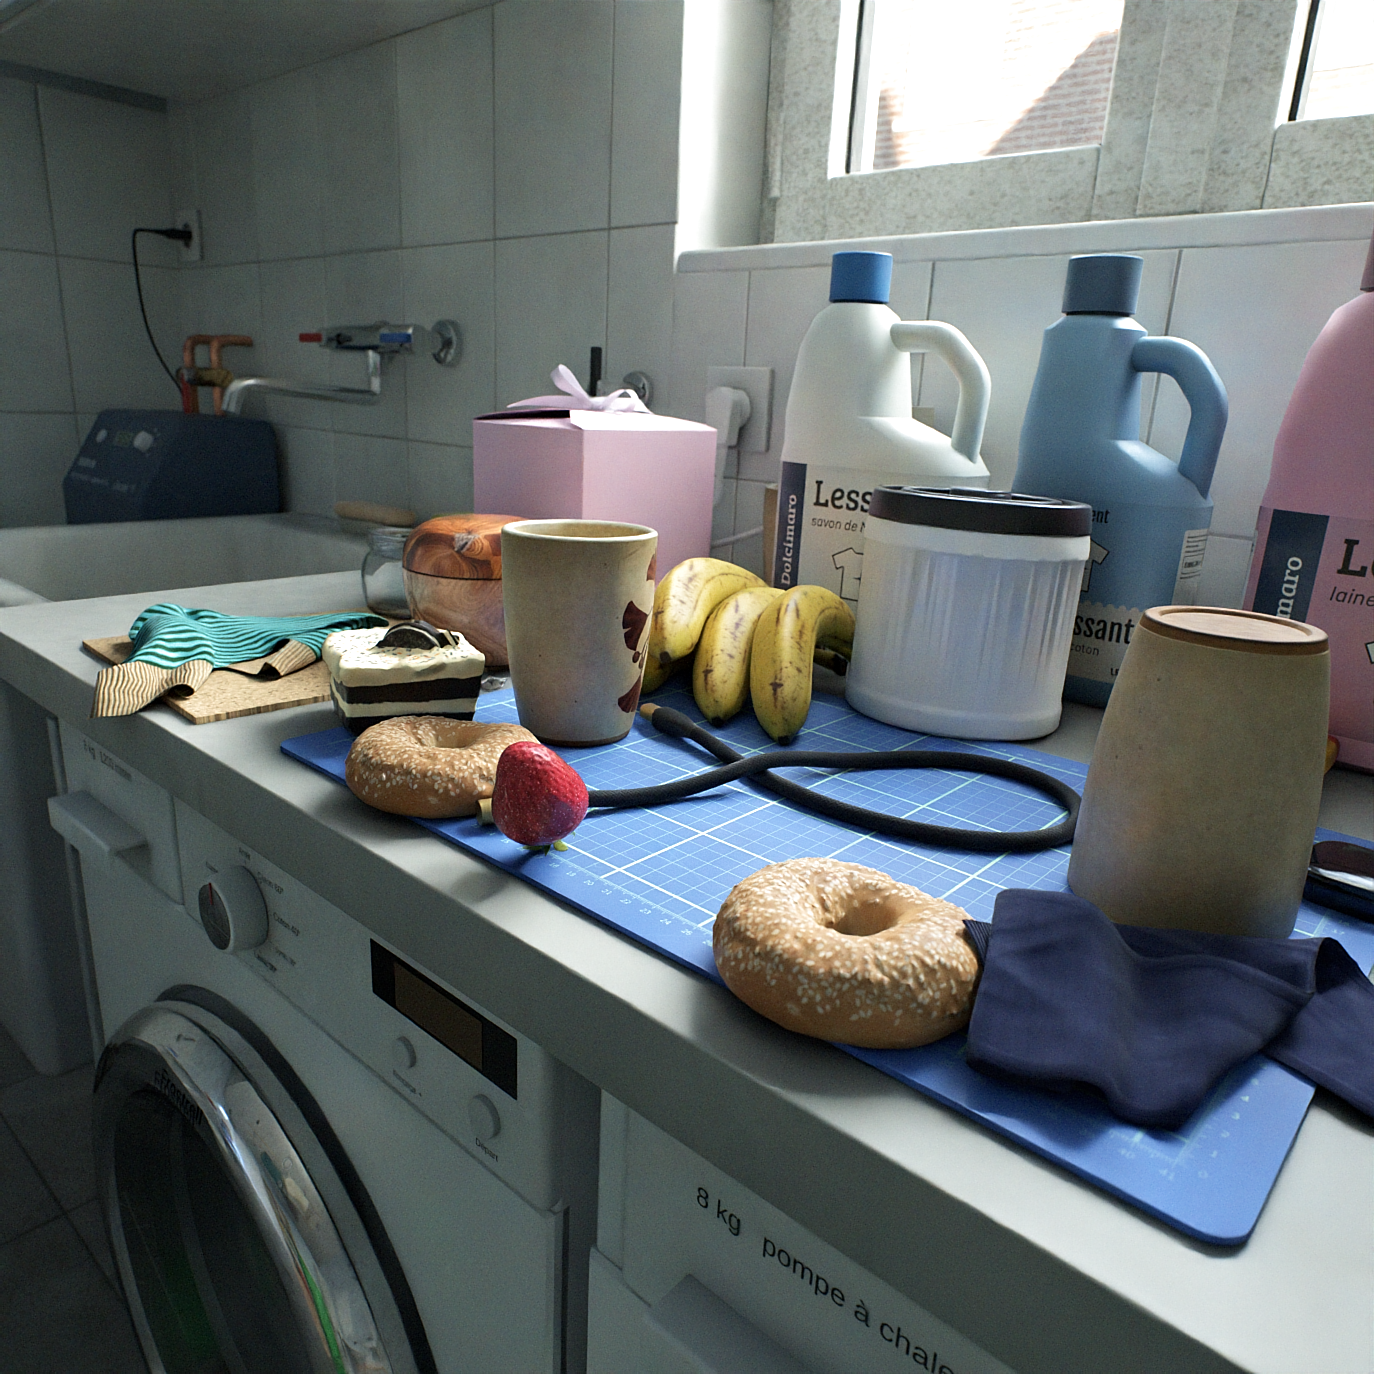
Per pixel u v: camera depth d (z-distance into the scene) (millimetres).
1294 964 317
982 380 691
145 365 1783
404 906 396
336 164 1412
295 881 559
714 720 564
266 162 1533
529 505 834
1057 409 635
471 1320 522
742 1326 366
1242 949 325
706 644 592
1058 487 639
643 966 334
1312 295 684
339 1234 565
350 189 1401
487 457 865
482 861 402
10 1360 1137
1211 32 782
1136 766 357
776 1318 358
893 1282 261
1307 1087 285
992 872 407
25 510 1696
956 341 696
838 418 729
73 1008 1583
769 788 478
